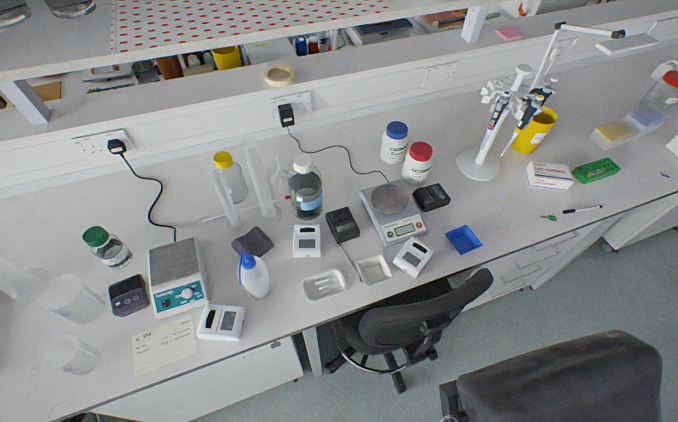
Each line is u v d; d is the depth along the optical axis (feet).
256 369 4.025
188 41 2.216
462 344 5.809
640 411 1.658
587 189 3.991
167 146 3.907
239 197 3.769
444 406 1.848
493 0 2.797
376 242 3.487
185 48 2.233
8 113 3.355
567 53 5.118
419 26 6.131
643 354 1.681
